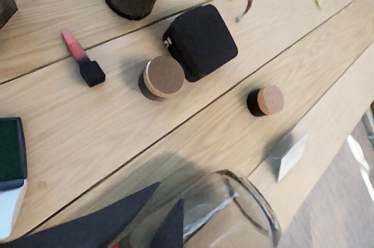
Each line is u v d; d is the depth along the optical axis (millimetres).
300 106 534
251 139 443
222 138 406
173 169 352
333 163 1913
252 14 472
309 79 563
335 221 1863
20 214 251
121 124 316
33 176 259
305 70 557
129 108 324
